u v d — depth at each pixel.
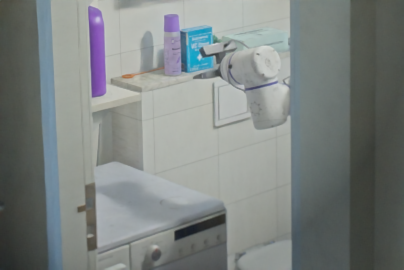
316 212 2.162
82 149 2.977
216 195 4.203
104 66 3.113
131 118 3.978
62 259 2.980
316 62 2.109
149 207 3.543
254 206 4.337
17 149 3.098
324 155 2.126
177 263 3.468
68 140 2.944
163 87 3.975
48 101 2.926
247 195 4.306
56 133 2.918
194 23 4.263
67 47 2.906
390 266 2.131
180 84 4.023
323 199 2.143
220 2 4.333
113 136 4.075
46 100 2.932
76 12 2.910
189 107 4.064
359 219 2.117
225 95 4.147
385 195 2.117
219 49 3.490
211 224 3.531
